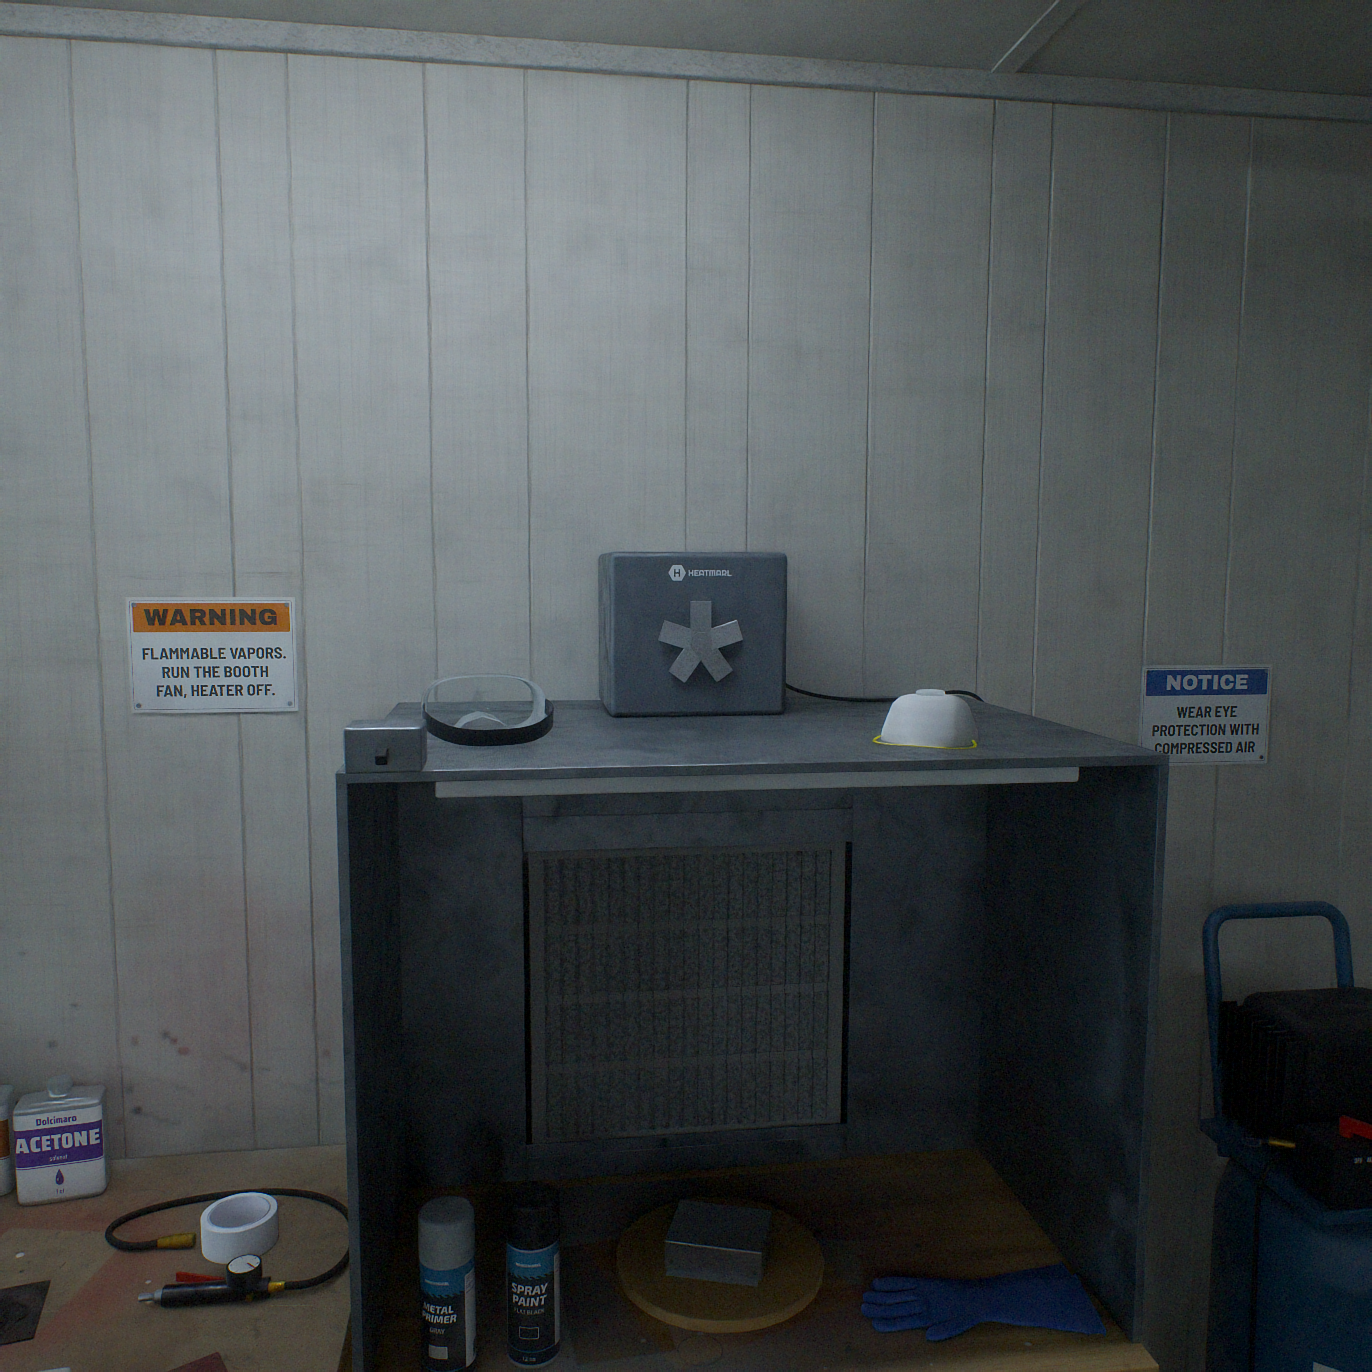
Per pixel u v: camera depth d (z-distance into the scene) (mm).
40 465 1699
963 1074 1839
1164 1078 2076
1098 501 1943
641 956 1747
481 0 1608
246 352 1724
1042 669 1960
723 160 1796
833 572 1890
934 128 1838
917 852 1788
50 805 1751
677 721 1588
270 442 1742
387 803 1539
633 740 1410
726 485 1849
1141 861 1354
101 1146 1701
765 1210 1554
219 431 1730
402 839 1671
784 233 1821
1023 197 1870
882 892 1786
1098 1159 1464
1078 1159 1517
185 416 1721
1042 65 1809
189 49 1670
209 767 1779
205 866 1794
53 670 1732
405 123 1723
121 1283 1498
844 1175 1771
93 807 1761
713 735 1455
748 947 1770
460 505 1793
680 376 1821
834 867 1777
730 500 1853
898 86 1805
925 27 1684
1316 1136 1618
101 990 1791
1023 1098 1681
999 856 1756
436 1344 1302
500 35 1713
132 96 1666
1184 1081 2083
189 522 1738
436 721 1364
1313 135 1931
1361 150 1946
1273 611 2011
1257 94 1890
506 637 1824
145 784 1768
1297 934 2085
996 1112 1778
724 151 1794
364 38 1686
